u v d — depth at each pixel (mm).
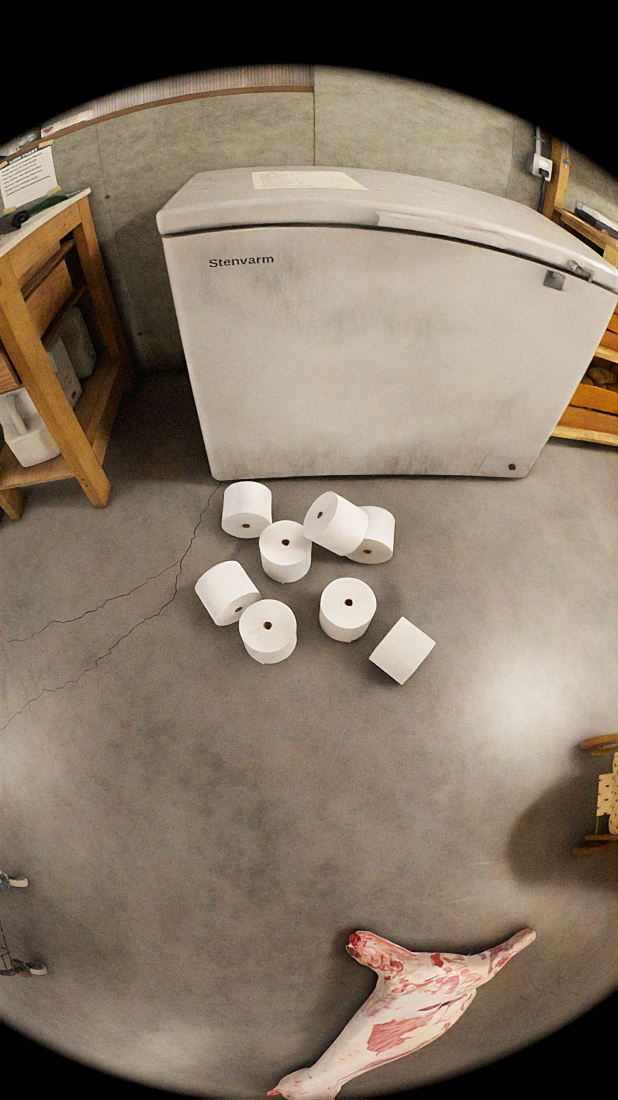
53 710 996
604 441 1277
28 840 839
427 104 447
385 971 628
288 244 591
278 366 867
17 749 946
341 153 718
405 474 1286
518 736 953
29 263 612
